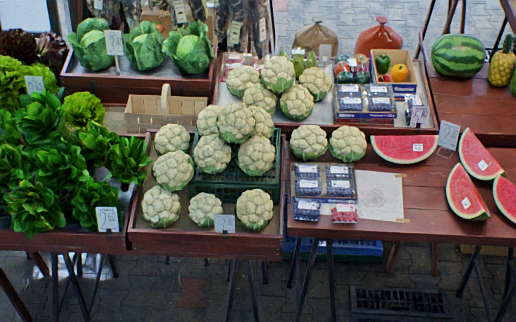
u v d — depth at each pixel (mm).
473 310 3856
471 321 3803
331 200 3155
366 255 4053
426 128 3458
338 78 3711
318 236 3102
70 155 3200
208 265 4060
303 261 4101
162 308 3845
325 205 3159
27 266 4067
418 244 4209
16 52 3734
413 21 6156
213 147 3142
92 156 3335
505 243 3067
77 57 3779
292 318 3800
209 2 5272
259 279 3696
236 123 3110
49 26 5783
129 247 3206
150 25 3813
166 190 3142
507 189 3104
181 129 3387
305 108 3477
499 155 3425
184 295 3911
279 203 3267
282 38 5948
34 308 3847
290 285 3942
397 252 4161
